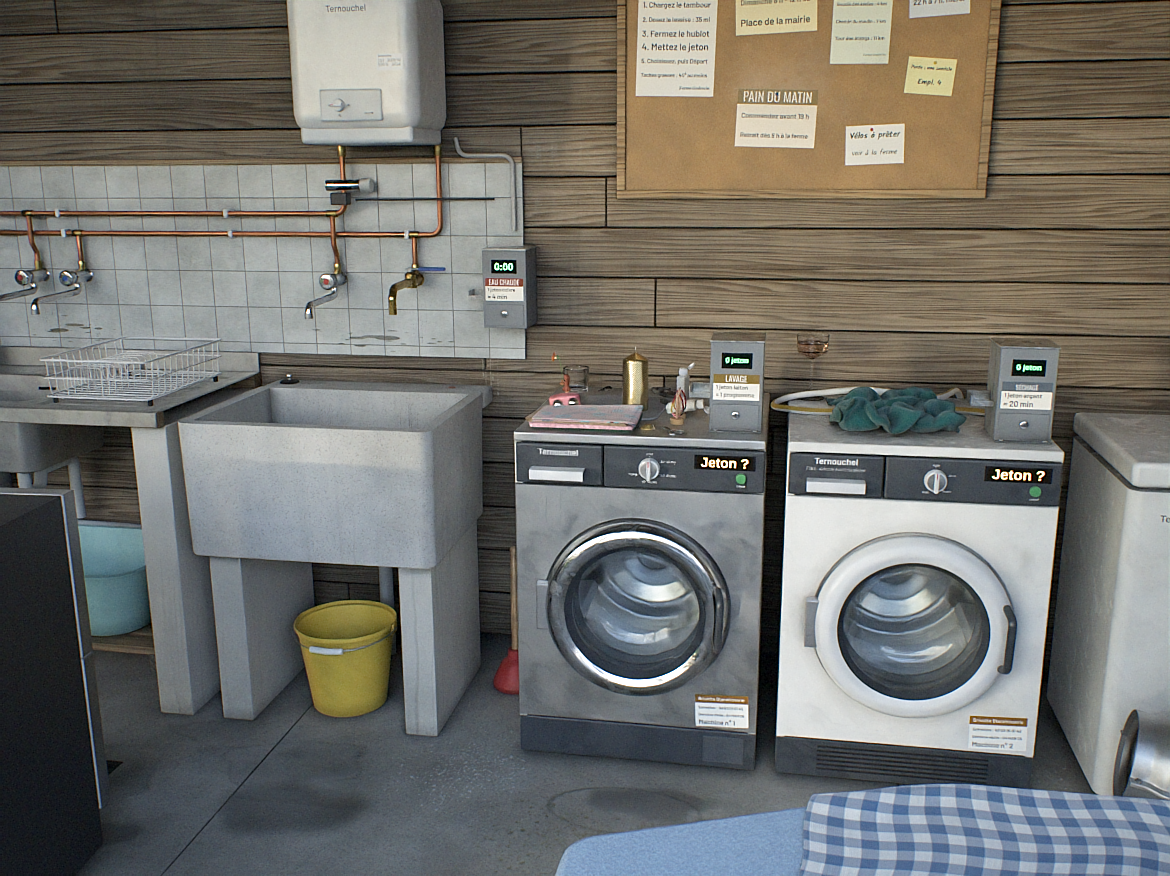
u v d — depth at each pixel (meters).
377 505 2.758
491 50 3.049
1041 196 2.883
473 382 3.287
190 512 2.865
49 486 3.637
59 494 2.271
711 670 2.702
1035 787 2.694
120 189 3.334
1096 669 2.610
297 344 3.349
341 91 2.834
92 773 2.400
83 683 2.358
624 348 3.179
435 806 2.628
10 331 3.516
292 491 2.791
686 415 2.805
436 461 2.753
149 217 3.339
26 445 3.021
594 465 2.628
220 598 2.970
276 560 3.147
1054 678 2.988
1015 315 2.966
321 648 2.964
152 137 3.288
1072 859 0.972
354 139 2.882
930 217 2.945
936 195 2.912
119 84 3.268
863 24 2.851
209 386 3.170
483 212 3.150
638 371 2.798
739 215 3.033
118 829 2.544
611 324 3.170
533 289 3.132
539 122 3.072
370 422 3.217
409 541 2.767
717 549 2.626
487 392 3.206
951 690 2.565
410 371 3.314
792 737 2.709
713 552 2.630
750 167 2.986
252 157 3.247
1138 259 2.878
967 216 2.928
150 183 3.312
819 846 0.994
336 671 3.002
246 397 3.112
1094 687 2.620
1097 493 2.656
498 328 3.223
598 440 2.612
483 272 3.053
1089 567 2.699
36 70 3.303
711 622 2.622
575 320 3.186
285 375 3.391
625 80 2.987
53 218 3.397
